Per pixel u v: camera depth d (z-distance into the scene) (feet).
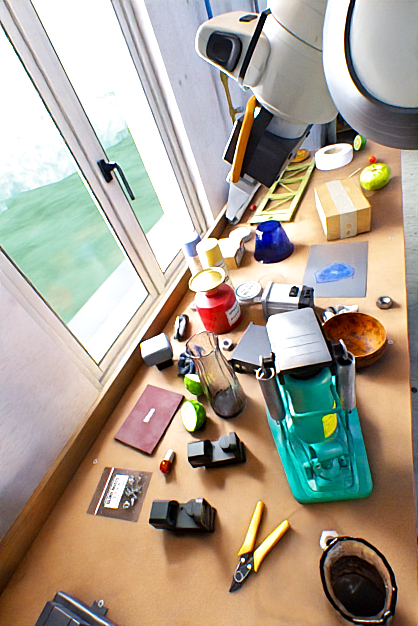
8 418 2.216
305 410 1.607
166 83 3.722
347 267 3.065
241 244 3.743
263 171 0.993
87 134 2.892
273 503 1.812
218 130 4.839
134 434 2.405
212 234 4.102
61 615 1.539
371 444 1.880
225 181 5.122
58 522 2.114
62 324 2.790
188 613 1.577
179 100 3.897
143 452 2.299
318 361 1.380
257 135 0.922
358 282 2.878
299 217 4.046
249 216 4.488
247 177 1.038
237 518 1.812
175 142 4.113
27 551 2.037
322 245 3.453
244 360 2.427
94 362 3.128
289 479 1.813
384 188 3.929
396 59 0.415
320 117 0.847
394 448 1.828
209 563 1.699
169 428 2.378
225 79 4.587
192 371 2.636
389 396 2.052
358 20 0.426
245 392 2.404
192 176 4.432
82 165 2.904
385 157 4.532
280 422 1.883
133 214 3.526
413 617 1.346
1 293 2.142
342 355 1.567
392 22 0.398
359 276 2.930
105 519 2.034
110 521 2.016
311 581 1.525
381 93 0.452
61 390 2.583
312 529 1.670
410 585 1.416
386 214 3.518
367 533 1.590
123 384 2.753
